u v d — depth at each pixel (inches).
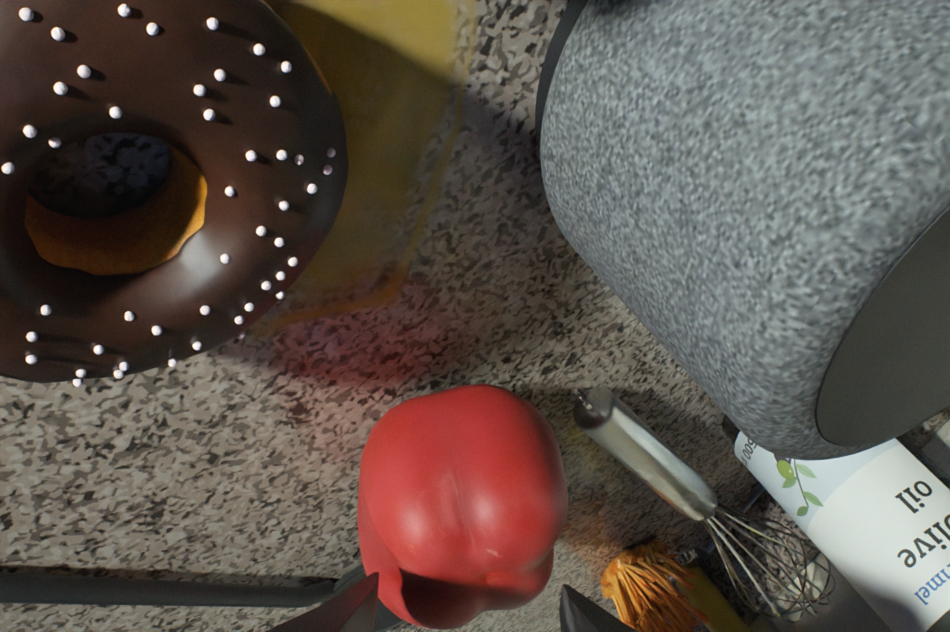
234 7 6.86
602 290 13.93
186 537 12.88
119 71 6.37
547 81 10.26
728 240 7.85
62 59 6.16
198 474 12.11
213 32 6.69
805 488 16.83
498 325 13.21
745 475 22.12
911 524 15.52
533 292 13.11
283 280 8.47
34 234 7.42
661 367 16.46
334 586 15.11
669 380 16.94
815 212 7.18
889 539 15.63
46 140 6.45
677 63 8.29
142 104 6.59
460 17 9.41
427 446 12.00
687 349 8.99
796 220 7.30
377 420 13.28
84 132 6.63
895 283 7.45
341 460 13.50
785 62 7.58
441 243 11.49
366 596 10.23
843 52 7.32
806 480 16.81
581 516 18.99
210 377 11.04
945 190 6.90
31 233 7.37
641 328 15.23
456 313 12.56
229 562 13.80
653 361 16.17
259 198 7.63
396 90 9.57
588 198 9.52
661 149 8.39
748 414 8.60
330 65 8.99
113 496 11.58
